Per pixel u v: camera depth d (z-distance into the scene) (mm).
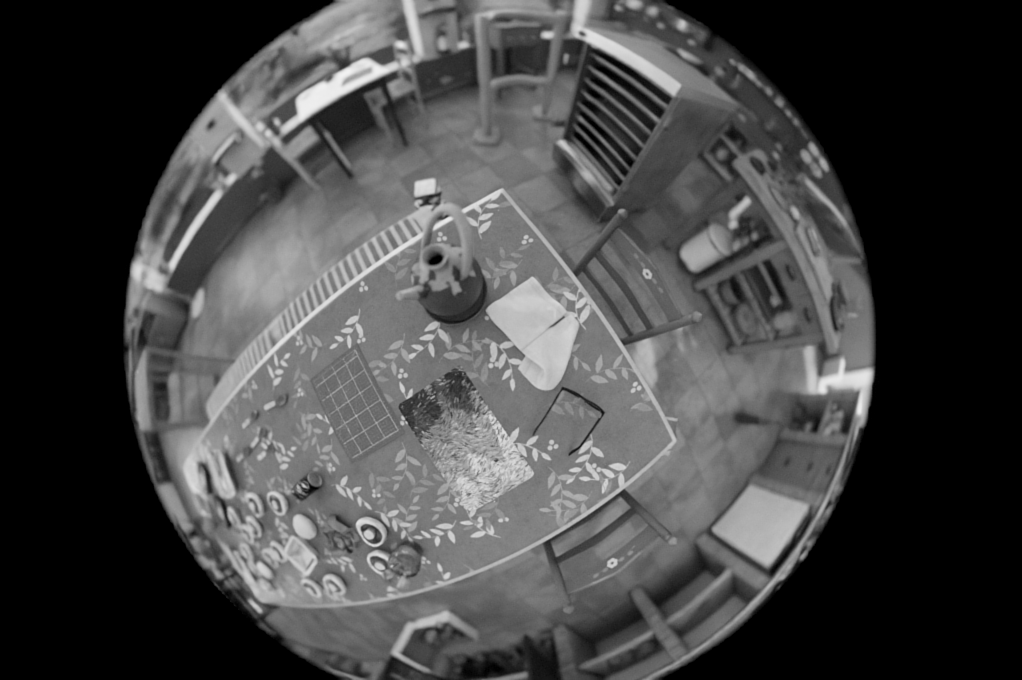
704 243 1194
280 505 517
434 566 527
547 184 1558
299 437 586
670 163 943
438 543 544
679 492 1227
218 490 490
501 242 672
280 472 564
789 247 621
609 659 573
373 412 599
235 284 1474
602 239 652
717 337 1388
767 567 431
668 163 940
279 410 597
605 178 1247
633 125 904
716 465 1245
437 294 464
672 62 464
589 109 1025
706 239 1168
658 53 478
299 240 1515
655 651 539
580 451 586
